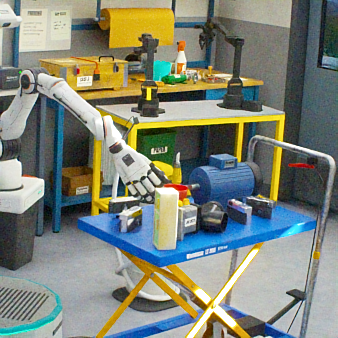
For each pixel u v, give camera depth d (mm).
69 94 3293
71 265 5029
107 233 3298
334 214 6282
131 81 6020
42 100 5255
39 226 5457
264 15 6430
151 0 6349
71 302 4516
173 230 3135
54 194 5498
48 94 3348
